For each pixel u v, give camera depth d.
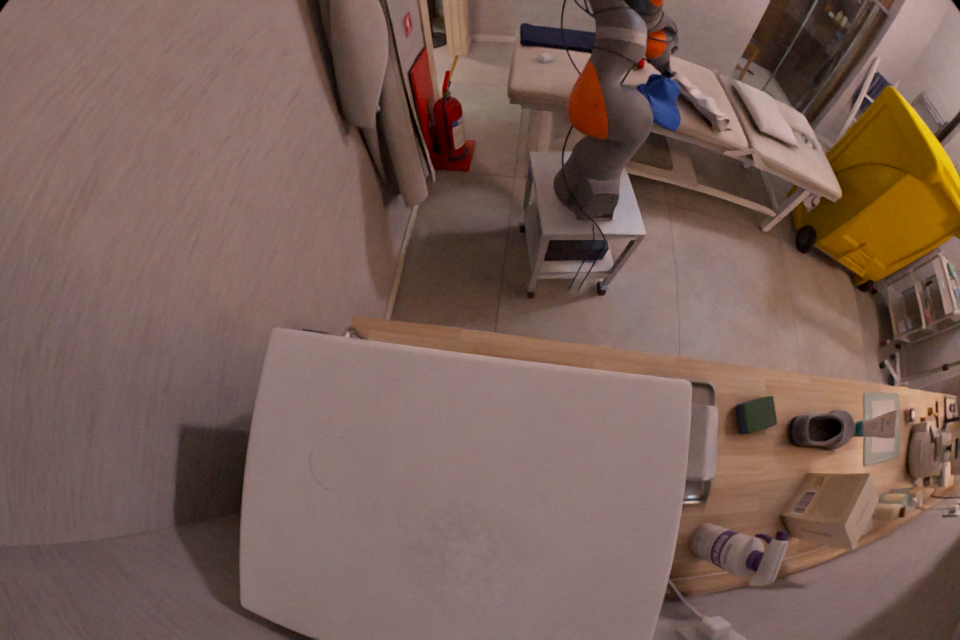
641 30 0.576
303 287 0.831
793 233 1.706
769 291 1.595
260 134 0.534
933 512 0.337
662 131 1.232
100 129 0.198
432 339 0.651
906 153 0.604
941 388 0.910
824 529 0.390
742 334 1.534
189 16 0.241
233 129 0.456
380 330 0.659
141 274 0.342
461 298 1.613
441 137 1.641
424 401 0.299
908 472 0.487
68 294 0.216
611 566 0.255
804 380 0.603
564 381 0.301
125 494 0.304
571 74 1.210
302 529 0.269
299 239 0.774
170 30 0.225
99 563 0.187
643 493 0.272
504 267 1.650
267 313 0.692
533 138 1.495
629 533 0.263
